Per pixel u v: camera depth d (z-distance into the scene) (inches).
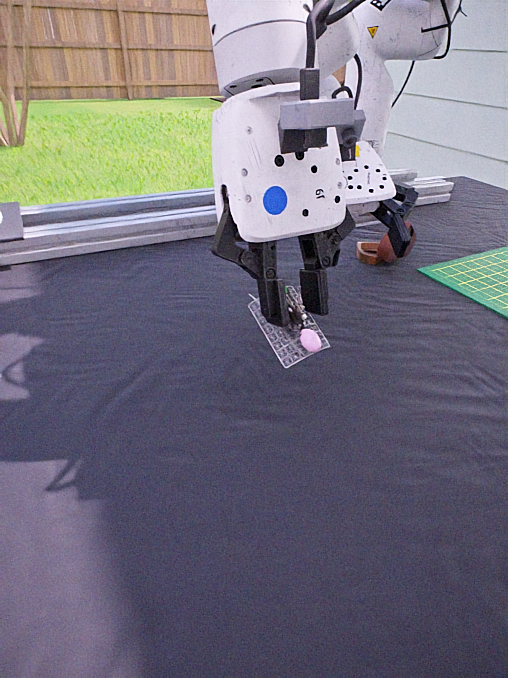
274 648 10.04
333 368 18.69
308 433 15.56
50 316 21.47
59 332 20.35
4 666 9.61
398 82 82.10
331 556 11.87
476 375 18.57
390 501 13.35
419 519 12.87
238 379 17.91
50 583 11.08
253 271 13.69
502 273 26.74
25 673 9.52
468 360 19.44
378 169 20.65
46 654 9.82
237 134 12.09
